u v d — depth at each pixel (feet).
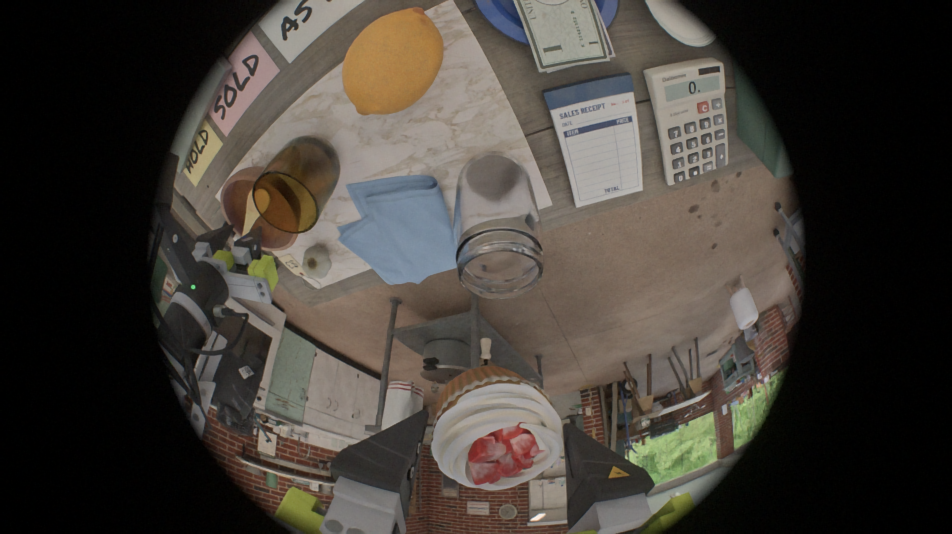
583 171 0.985
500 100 0.821
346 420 8.097
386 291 6.264
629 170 0.967
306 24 0.548
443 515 11.172
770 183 3.572
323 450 8.383
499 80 0.771
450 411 0.400
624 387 11.863
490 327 5.786
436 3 0.571
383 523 0.208
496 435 0.391
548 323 7.401
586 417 11.905
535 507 17.518
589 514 0.238
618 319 7.410
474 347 4.911
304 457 6.873
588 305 6.775
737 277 6.114
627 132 0.848
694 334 8.873
